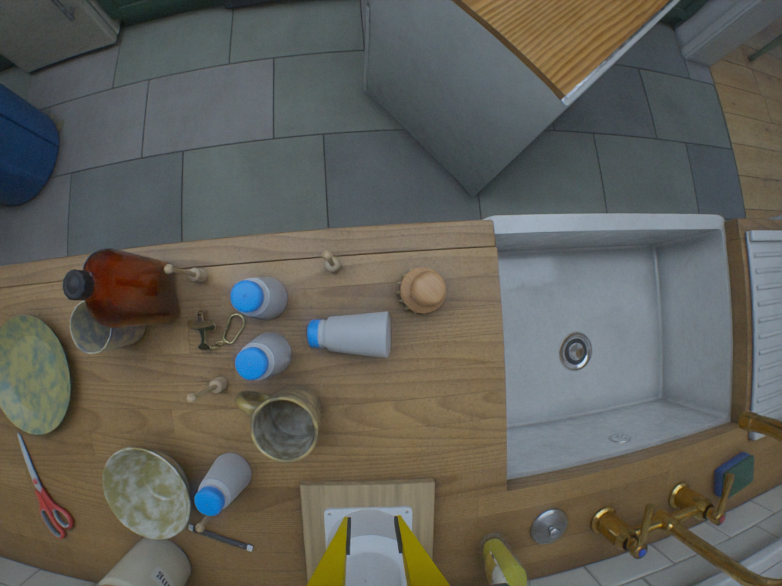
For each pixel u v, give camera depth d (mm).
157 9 1427
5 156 1140
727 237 606
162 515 502
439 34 860
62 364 521
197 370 541
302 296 549
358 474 541
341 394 545
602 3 718
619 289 827
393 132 1489
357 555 435
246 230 1462
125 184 1457
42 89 1466
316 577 150
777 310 558
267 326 546
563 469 585
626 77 1531
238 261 549
